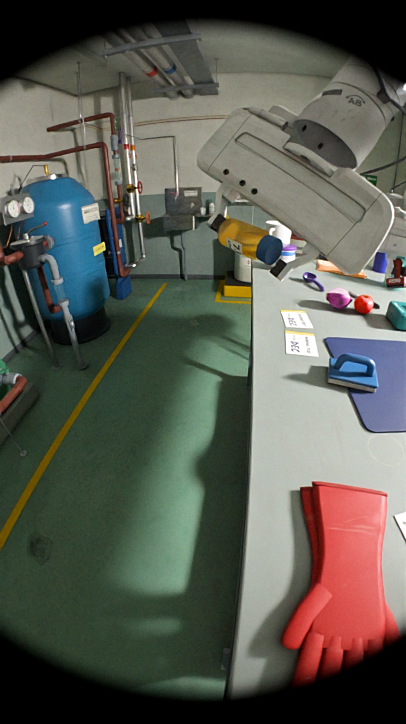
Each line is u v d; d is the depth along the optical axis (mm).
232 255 3325
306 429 442
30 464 1348
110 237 2671
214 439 1501
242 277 3010
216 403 1729
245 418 1618
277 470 382
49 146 2195
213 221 267
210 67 1957
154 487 1266
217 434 1529
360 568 243
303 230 228
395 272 504
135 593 867
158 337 2396
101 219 2590
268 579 261
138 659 662
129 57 1287
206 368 2022
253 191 234
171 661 662
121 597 850
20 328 2303
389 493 331
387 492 333
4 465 1328
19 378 1395
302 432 437
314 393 511
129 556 991
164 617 795
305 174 215
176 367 2042
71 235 1828
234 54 1661
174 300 3030
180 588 888
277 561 277
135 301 3053
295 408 482
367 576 235
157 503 1197
